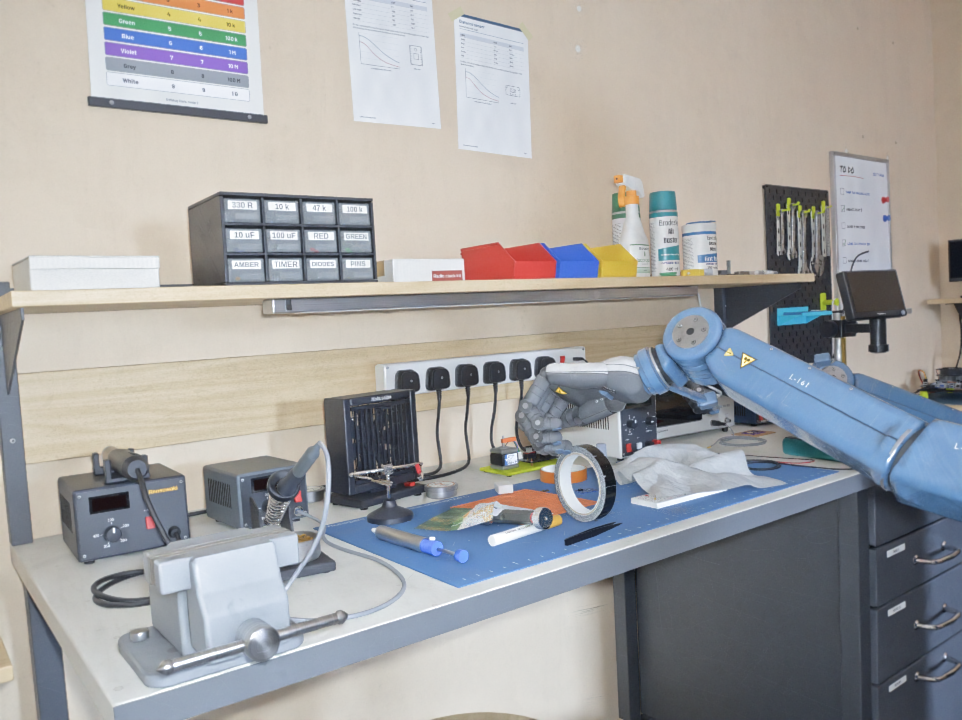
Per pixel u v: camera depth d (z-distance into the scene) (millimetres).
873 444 819
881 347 1707
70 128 1280
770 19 2429
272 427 1451
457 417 1746
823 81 2612
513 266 1475
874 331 1715
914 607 1570
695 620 1822
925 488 774
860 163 2735
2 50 1220
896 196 2917
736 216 2335
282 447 1506
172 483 1129
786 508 1237
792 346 2495
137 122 1342
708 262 1899
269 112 1481
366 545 1094
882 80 2848
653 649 1933
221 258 1145
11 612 1238
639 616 1962
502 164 1811
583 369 1056
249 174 1460
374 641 802
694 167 2217
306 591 921
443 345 1673
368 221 1286
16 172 1235
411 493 1379
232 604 671
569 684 1958
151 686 683
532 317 1871
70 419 1250
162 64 1360
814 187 2584
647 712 1965
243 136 1452
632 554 1028
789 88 2493
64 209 1277
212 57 1411
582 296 1565
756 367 937
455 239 1737
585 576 978
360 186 1597
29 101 1244
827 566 1549
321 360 1508
